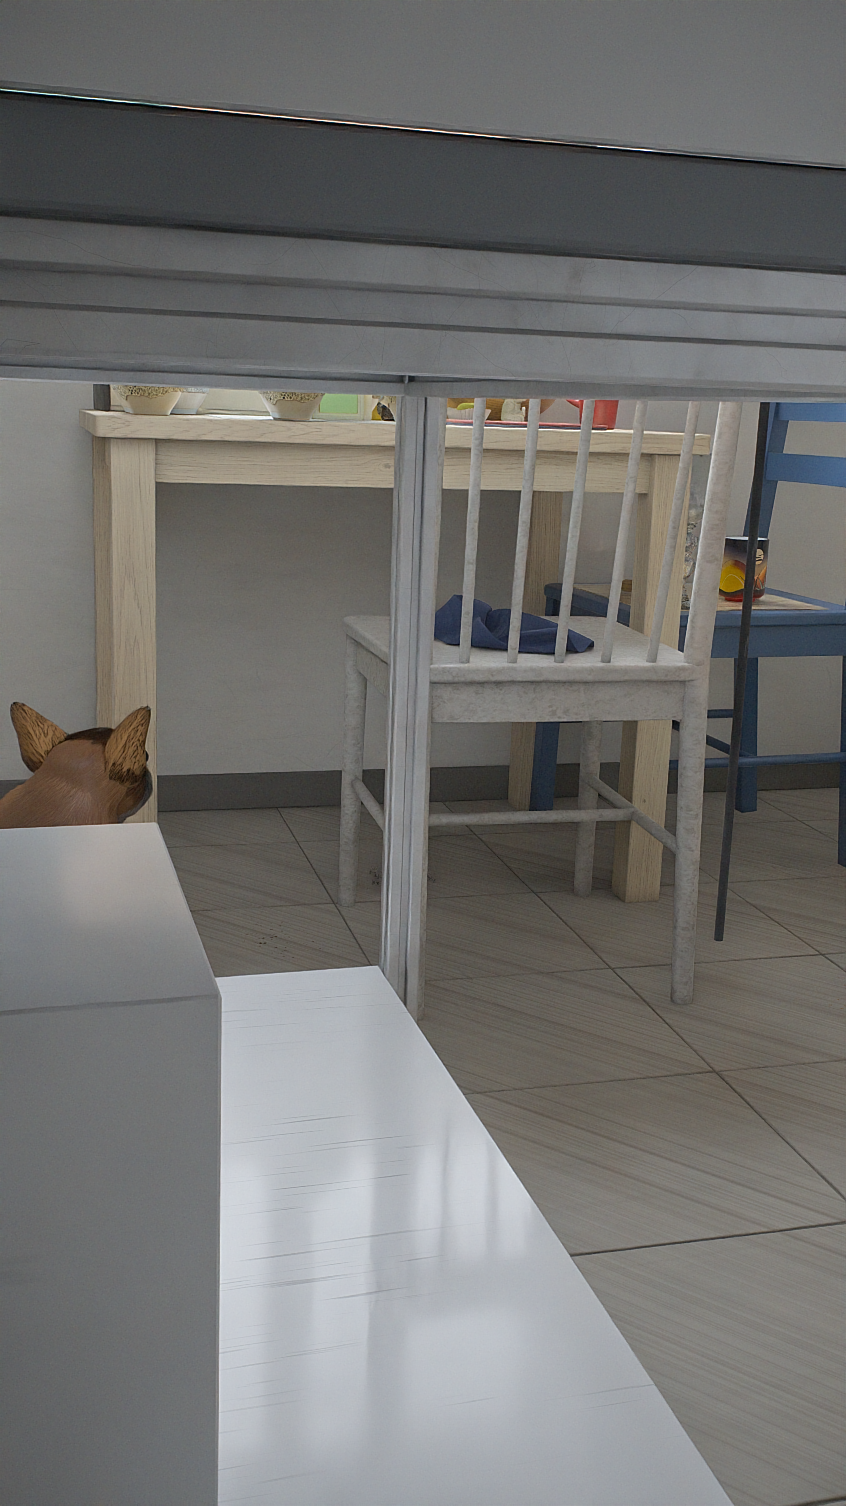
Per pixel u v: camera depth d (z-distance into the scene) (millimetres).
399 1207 1003
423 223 360
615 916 2280
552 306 391
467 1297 905
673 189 376
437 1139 1098
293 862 2487
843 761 2524
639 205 374
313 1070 1204
